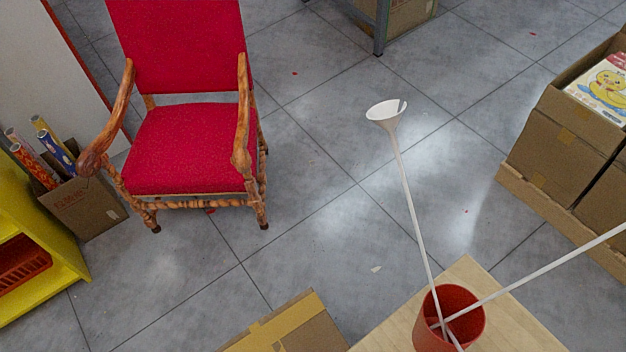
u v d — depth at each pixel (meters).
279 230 1.680
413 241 1.609
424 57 2.206
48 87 1.584
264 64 2.274
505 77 2.076
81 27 2.609
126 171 1.448
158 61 1.482
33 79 1.530
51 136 1.379
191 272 1.606
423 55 2.215
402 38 2.308
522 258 1.538
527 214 1.639
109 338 1.486
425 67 2.162
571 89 1.329
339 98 2.084
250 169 1.370
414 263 1.558
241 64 1.448
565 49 2.163
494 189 1.715
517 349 0.624
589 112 1.234
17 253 1.622
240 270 1.595
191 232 1.707
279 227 1.688
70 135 1.772
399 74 2.148
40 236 1.350
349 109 2.036
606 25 2.253
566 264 1.511
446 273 0.699
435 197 1.714
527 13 2.356
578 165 1.360
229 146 1.459
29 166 1.382
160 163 1.439
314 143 1.929
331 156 1.878
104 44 2.485
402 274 1.537
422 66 2.168
